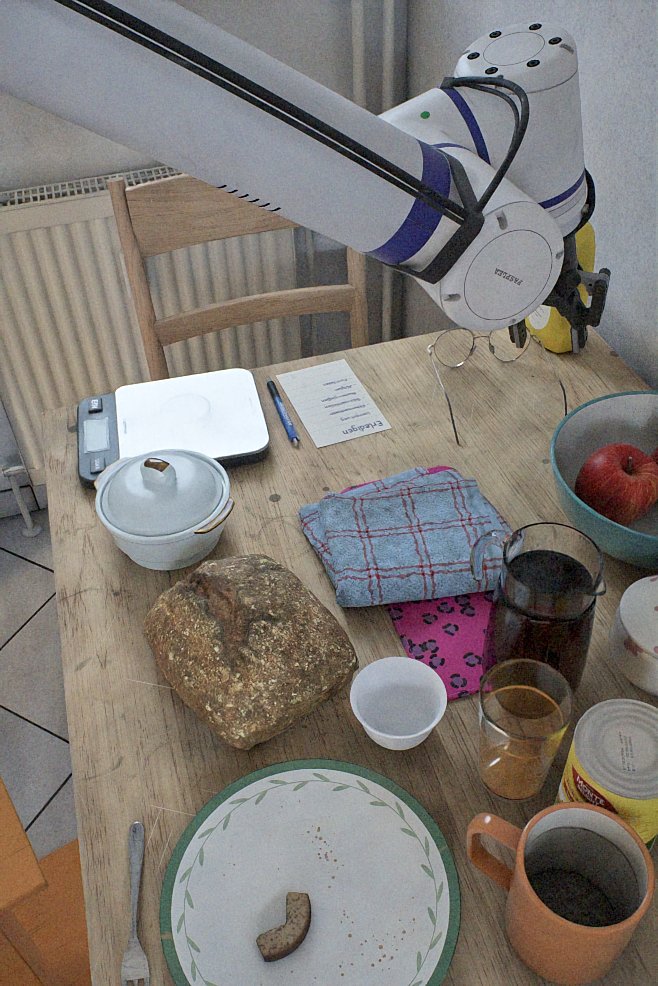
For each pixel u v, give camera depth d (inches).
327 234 24.03
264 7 57.93
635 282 41.46
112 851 25.53
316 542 33.48
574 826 22.62
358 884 24.25
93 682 29.90
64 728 62.87
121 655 30.69
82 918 52.58
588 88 41.56
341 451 38.23
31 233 59.46
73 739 28.32
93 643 31.12
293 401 40.93
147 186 49.93
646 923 23.46
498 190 24.29
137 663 30.41
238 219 53.39
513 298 25.30
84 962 50.74
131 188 49.64
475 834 22.82
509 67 27.85
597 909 23.52
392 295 75.67
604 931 19.76
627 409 35.25
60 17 17.85
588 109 41.96
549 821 22.24
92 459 37.28
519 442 38.20
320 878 24.41
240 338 69.61
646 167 38.62
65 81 18.67
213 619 27.40
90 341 65.82
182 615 27.99
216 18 57.54
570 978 21.90
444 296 24.76
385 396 40.99
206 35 19.76
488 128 28.29
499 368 42.26
